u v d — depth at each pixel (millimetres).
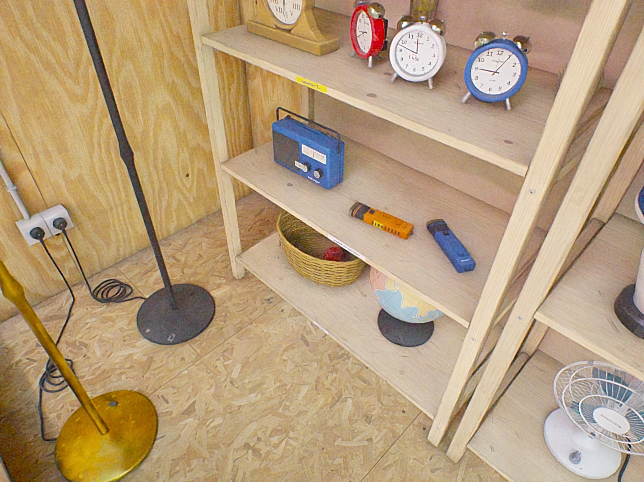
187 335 1439
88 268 1621
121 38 1327
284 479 1128
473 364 941
